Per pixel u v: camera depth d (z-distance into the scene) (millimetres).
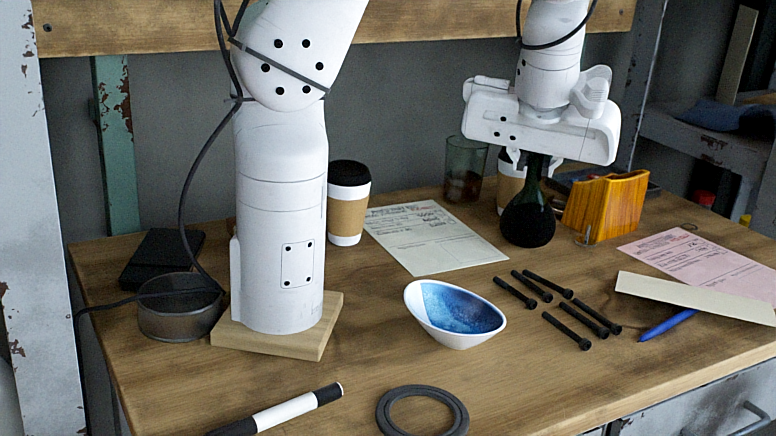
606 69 886
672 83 1639
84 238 1106
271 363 742
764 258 1043
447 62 1310
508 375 750
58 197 1062
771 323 851
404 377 735
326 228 993
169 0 896
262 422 643
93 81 929
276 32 617
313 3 614
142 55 1042
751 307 895
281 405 660
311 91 647
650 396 750
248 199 705
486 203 1159
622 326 851
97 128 960
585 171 1290
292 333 762
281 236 712
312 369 737
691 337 839
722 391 893
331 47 635
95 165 1070
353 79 1228
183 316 751
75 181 1065
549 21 806
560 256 1006
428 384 727
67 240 1094
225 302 841
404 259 965
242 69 633
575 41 817
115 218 991
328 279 905
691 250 1049
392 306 857
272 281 732
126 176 975
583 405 714
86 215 1093
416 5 1071
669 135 1304
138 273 855
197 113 1116
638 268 989
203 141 1139
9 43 512
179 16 909
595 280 949
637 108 1350
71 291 1129
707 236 1100
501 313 783
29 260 579
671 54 1599
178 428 647
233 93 711
